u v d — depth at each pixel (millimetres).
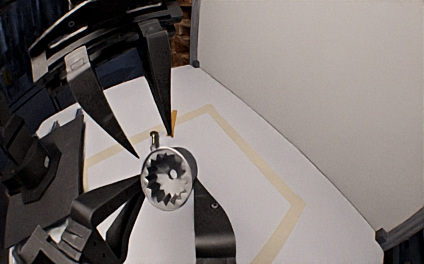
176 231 256
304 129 445
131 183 86
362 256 205
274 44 434
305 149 462
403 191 167
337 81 307
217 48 676
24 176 106
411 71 117
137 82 647
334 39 273
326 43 296
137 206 92
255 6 429
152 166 111
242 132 505
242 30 518
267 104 548
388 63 169
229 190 347
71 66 55
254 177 384
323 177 409
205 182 352
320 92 361
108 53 93
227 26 572
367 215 281
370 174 269
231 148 446
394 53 147
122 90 580
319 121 390
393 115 186
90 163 300
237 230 279
